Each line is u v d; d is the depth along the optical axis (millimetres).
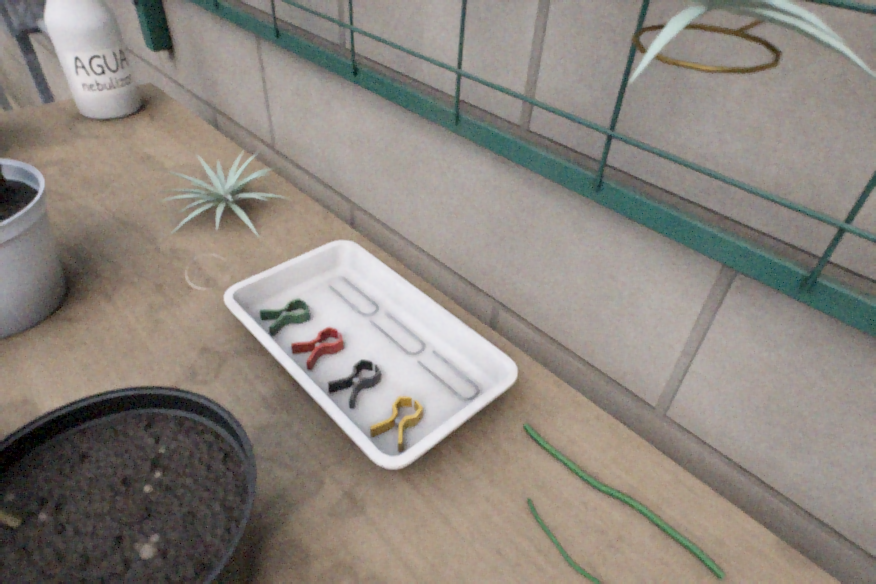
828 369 384
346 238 619
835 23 305
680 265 434
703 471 503
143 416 312
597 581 348
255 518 370
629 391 529
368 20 584
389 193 688
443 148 580
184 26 928
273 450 410
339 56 596
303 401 445
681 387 482
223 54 865
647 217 400
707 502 395
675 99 384
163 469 290
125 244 591
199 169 719
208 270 565
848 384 379
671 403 497
